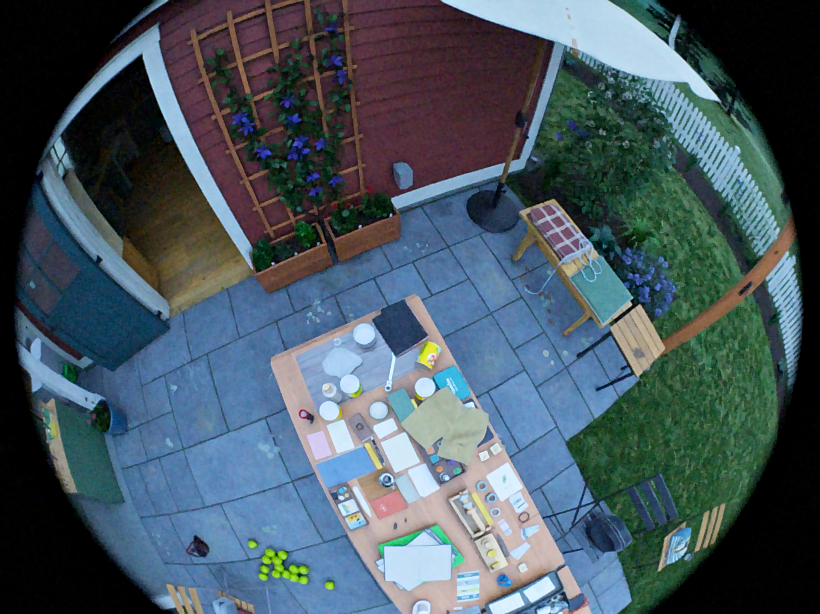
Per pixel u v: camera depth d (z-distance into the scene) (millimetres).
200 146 1365
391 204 2304
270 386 2111
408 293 2425
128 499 1549
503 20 642
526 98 1710
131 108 2580
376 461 1257
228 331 2267
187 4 572
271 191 1913
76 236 1119
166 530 1514
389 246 2590
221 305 2355
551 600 905
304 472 1879
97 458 1472
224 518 1672
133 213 2818
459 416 1322
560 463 1911
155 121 3115
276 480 1841
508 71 1831
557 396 2114
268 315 2331
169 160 3182
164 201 2861
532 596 919
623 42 674
